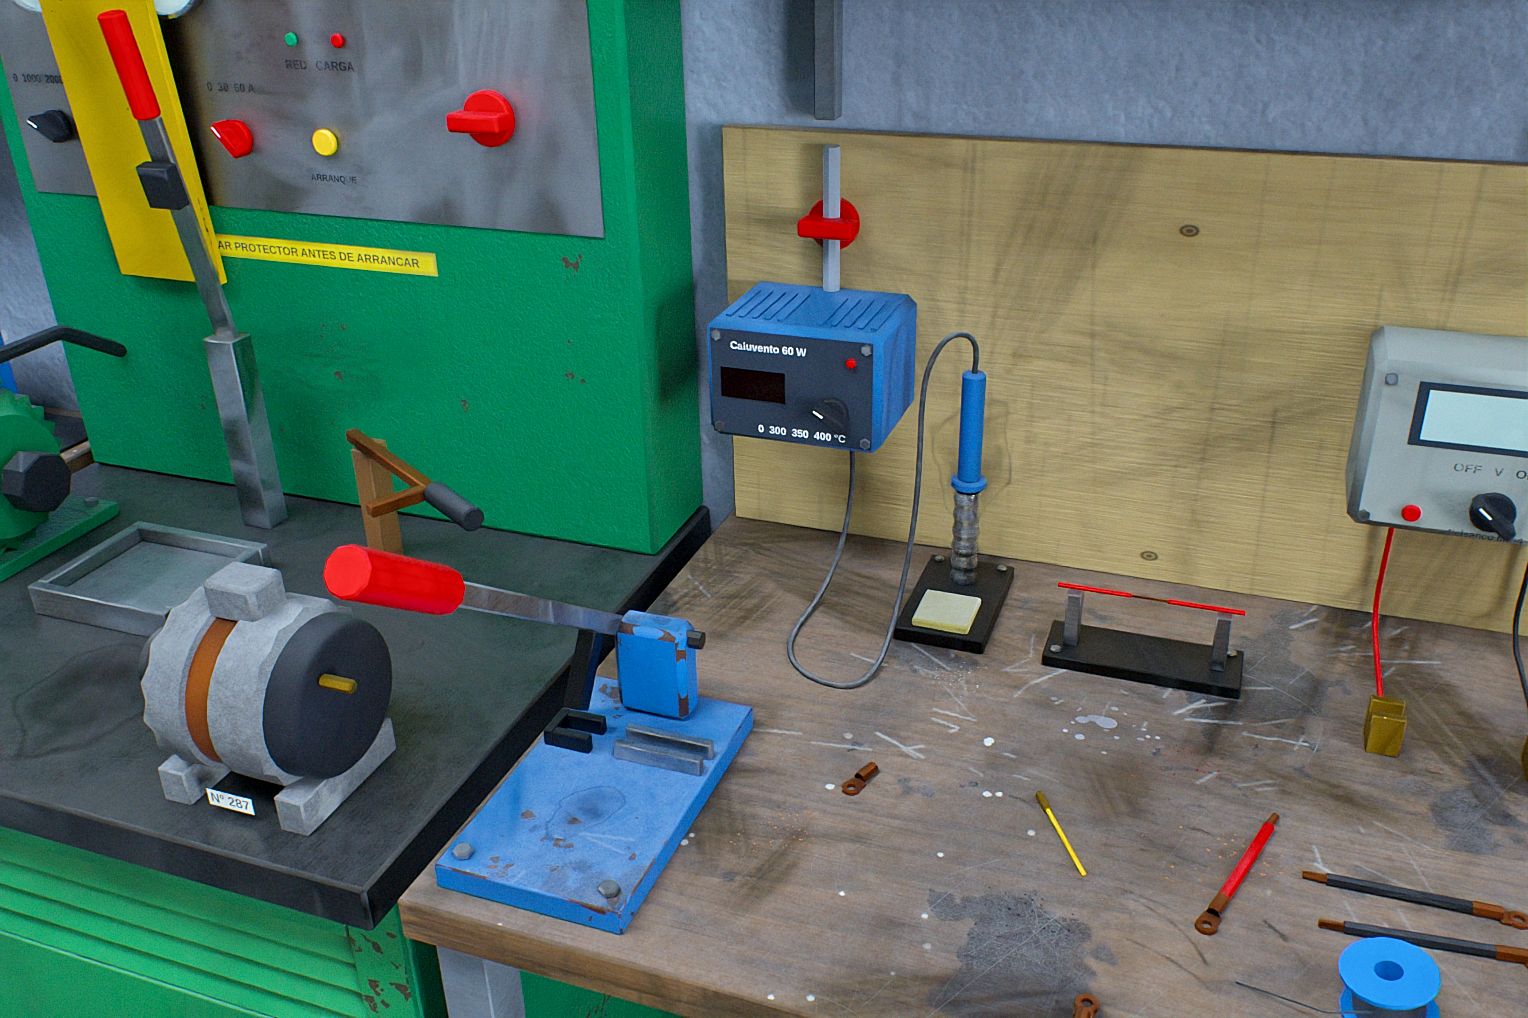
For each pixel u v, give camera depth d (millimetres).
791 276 1251
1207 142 1094
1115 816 955
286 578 1294
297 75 1218
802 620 1195
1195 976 821
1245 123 1078
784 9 1169
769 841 938
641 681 1028
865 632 1184
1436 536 1144
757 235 1246
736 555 1316
